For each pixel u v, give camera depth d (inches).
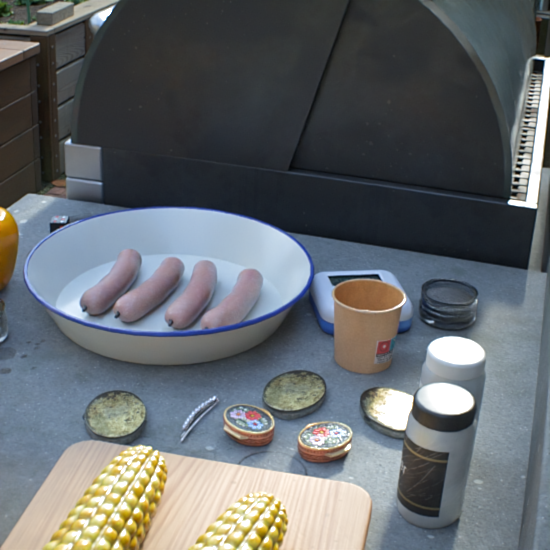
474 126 40.07
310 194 42.68
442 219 41.50
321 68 40.16
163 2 40.77
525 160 48.09
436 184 41.58
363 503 25.91
